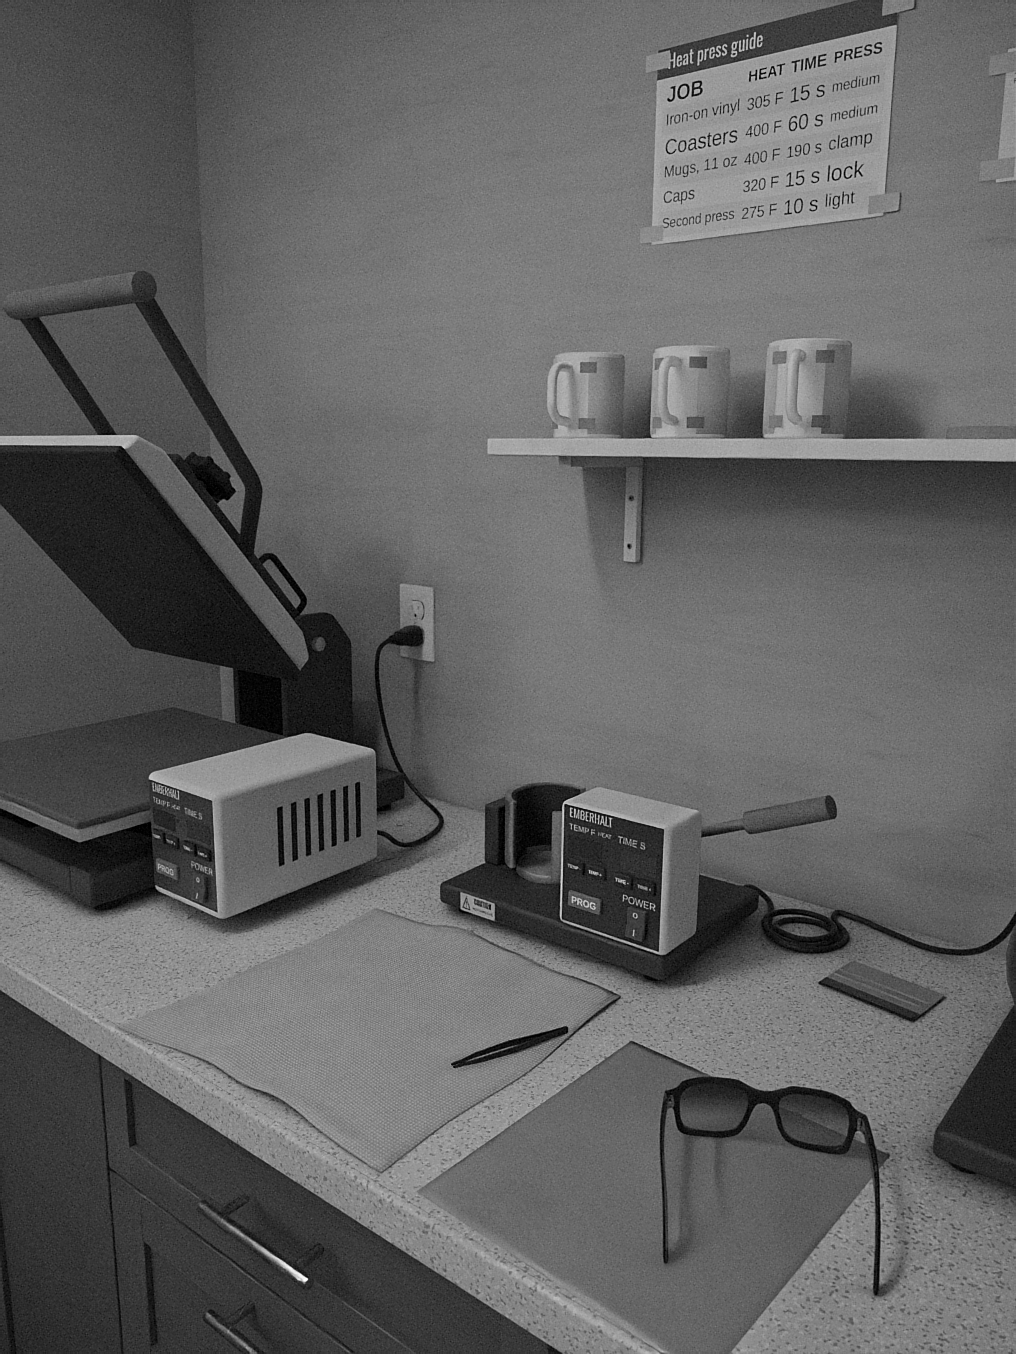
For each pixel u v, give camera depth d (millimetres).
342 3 1511
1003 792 1109
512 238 1389
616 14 1249
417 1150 799
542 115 1333
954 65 1034
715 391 1120
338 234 1583
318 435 1675
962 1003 1026
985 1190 762
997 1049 884
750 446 1025
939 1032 973
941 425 1092
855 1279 677
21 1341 1308
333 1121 829
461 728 1578
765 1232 718
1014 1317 648
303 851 1218
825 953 1127
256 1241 859
